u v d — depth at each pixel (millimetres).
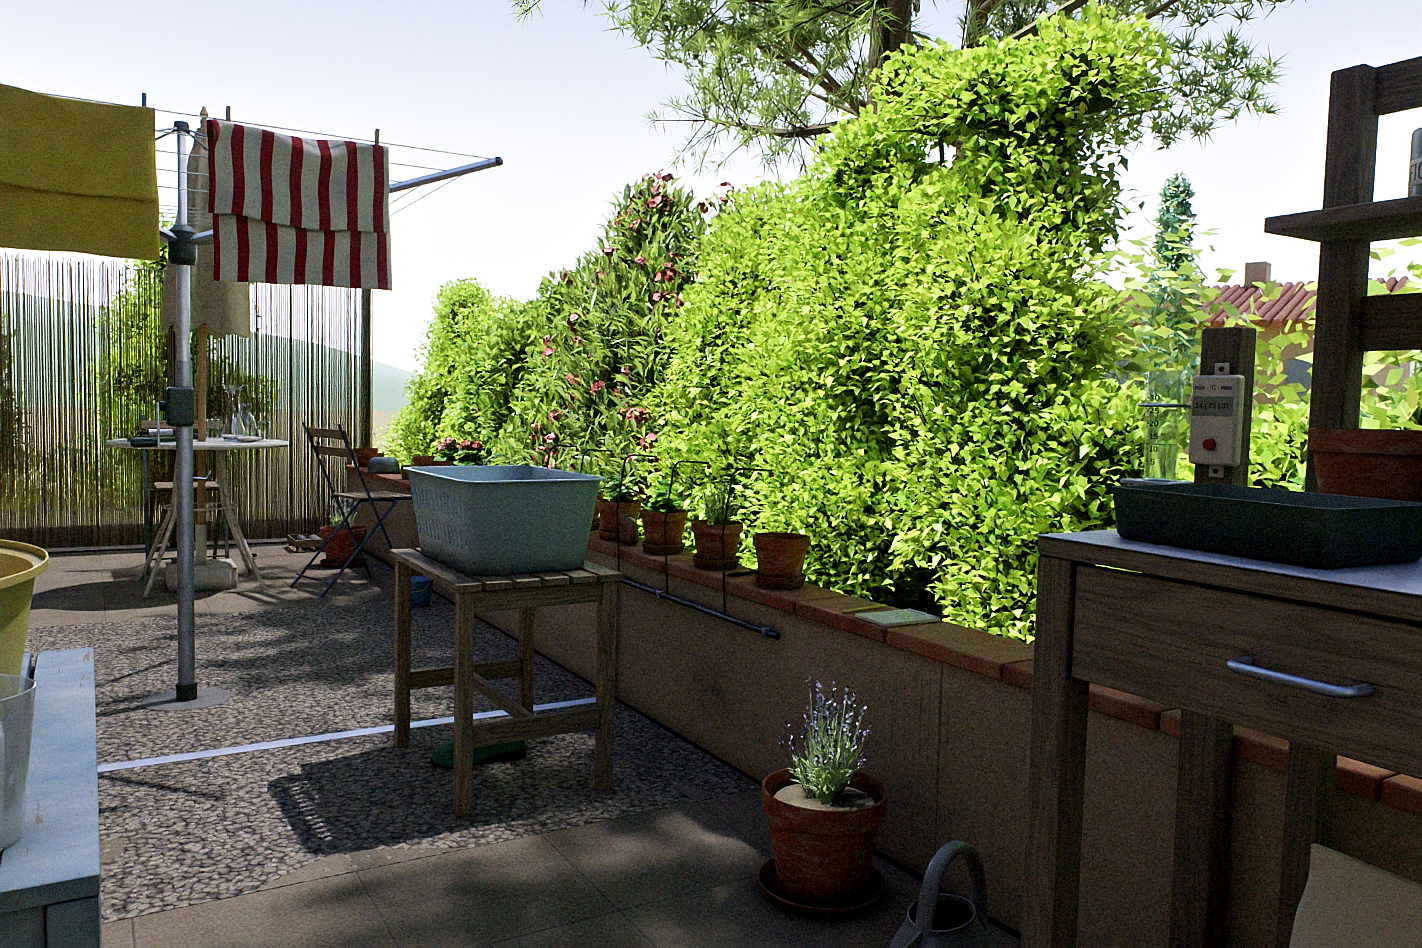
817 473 3206
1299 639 885
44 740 1214
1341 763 1425
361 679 3531
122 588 5032
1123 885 1730
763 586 2668
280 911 1944
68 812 1010
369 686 3449
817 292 3312
